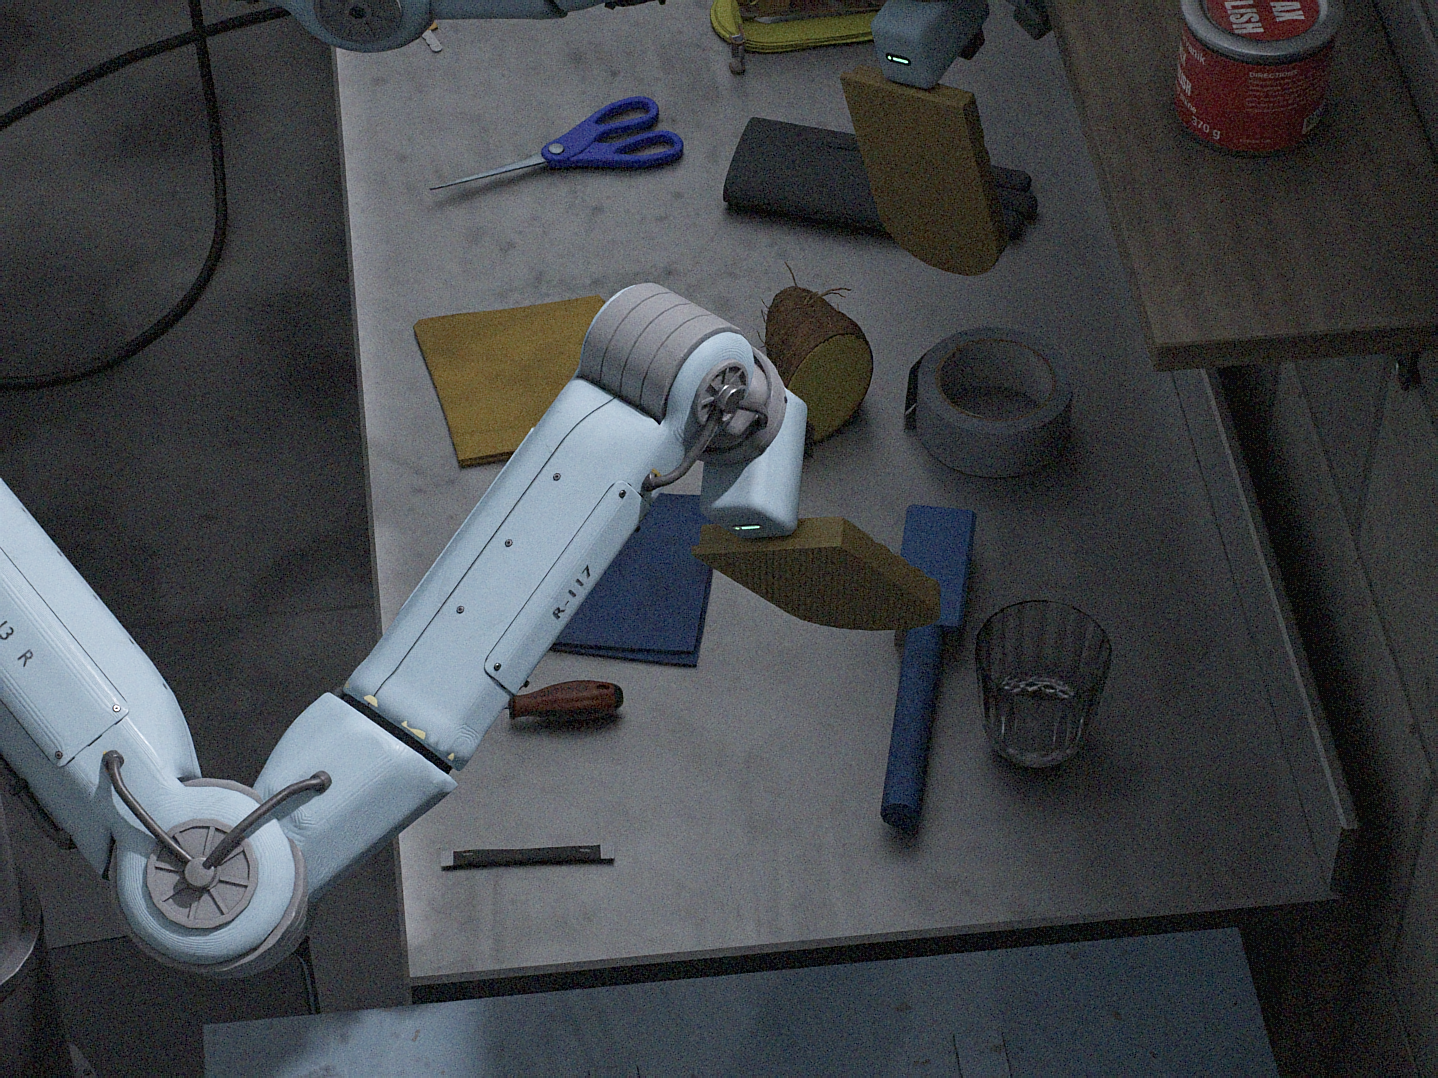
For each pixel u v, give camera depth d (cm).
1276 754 241.3
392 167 282.2
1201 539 254.9
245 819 187.6
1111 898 232.9
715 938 230.6
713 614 249.8
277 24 434.4
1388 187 207.9
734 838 236.2
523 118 286.3
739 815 237.5
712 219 278.1
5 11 436.0
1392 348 201.1
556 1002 221.9
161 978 307.2
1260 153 209.4
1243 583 249.4
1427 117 211.4
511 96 288.1
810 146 279.5
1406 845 229.8
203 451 384.6
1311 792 235.4
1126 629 249.0
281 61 429.6
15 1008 277.6
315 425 387.4
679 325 194.0
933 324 270.0
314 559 373.8
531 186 280.7
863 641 248.1
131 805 188.2
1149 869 234.5
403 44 240.4
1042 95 288.4
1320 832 233.9
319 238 408.0
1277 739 242.2
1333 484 241.2
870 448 261.0
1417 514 221.3
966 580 247.5
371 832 191.2
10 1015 277.5
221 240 405.5
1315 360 242.6
